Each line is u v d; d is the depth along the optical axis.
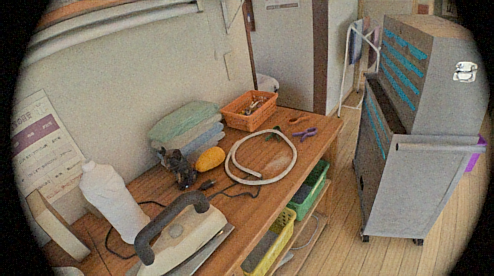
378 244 1.100
